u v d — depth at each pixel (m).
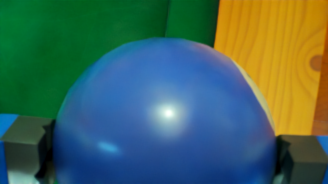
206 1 0.341
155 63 0.090
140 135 0.083
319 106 1.168
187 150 0.082
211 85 0.088
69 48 0.390
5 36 0.389
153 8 0.384
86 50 0.390
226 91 0.089
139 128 0.083
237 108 0.089
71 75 0.394
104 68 0.094
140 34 0.388
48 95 0.396
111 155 0.084
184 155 0.082
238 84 0.093
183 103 0.085
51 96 0.396
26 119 0.104
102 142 0.085
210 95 0.087
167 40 0.100
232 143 0.085
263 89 0.346
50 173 0.108
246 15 0.338
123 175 0.083
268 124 0.096
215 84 0.089
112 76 0.091
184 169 0.082
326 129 1.177
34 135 0.097
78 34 0.388
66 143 0.091
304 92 0.354
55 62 0.392
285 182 0.102
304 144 0.101
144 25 0.387
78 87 0.096
